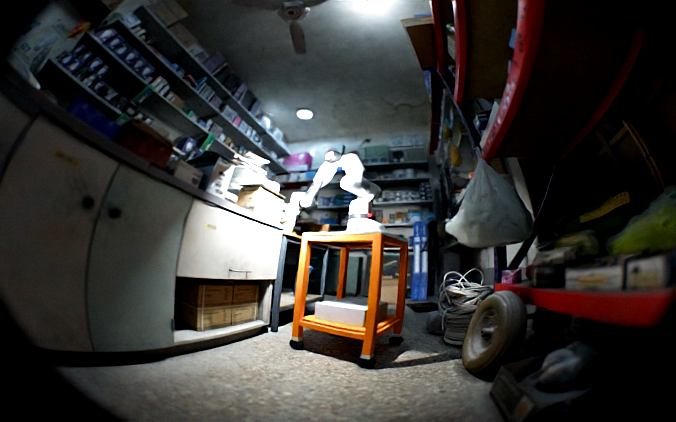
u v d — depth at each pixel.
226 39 2.154
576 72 0.366
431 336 0.905
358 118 3.934
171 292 0.499
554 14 0.203
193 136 2.305
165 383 0.210
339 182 3.554
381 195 3.453
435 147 3.213
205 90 2.117
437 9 0.918
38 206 0.176
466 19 0.688
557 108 0.573
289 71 2.861
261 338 0.824
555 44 0.308
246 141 3.060
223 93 2.508
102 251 0.330
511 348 0.311
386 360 0.629
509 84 0.542
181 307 0.659
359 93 3.285
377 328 0.706
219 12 1.664
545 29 0.274
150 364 0.276
